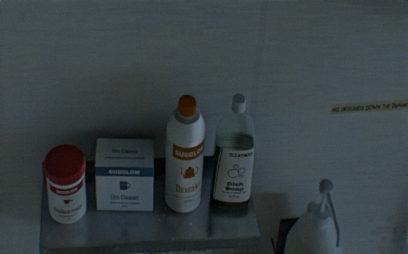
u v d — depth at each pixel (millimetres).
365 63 1618
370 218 1901
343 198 1844
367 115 1703
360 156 1772
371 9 1540
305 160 1753
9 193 1682
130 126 1624
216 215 1613
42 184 1681
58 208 1537
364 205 1870
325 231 1705
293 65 1594
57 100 1558
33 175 1663
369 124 1719
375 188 1841
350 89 1653
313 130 1705
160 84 1573
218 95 1611
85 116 1592
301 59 1588
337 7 1526
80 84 1544
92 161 1658
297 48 1570
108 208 1596
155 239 1551
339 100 1666
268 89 1621
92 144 1637
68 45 1487
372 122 1717
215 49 1543
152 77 1560
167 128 1522
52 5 1431
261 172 1755
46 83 1530
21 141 1604
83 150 1643
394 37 1589
